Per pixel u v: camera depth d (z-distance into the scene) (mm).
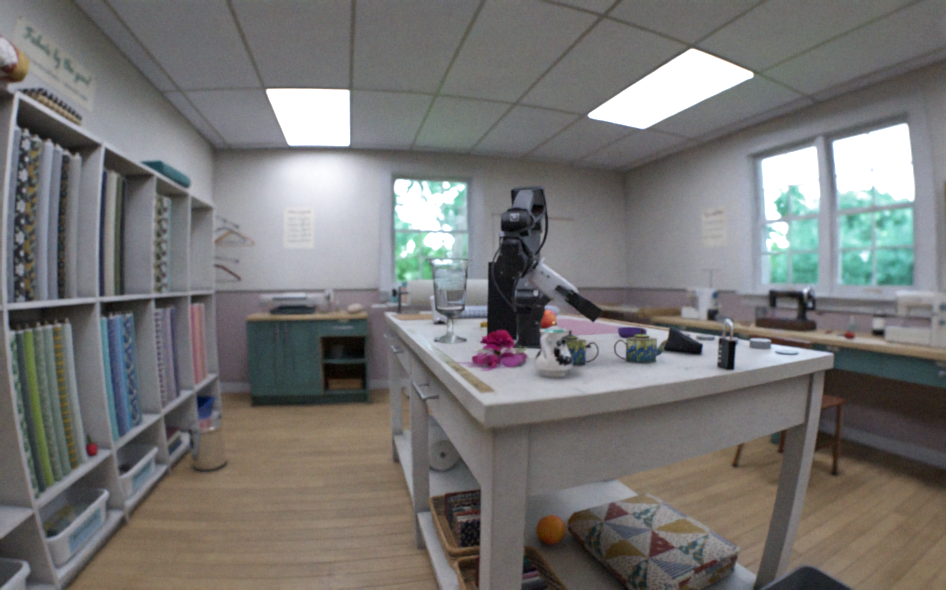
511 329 1239
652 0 1586
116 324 1590
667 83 2395
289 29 1848
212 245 2915
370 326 4109
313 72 2352
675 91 2494
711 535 1078
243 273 3763
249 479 2026
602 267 4753
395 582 1307
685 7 1595
